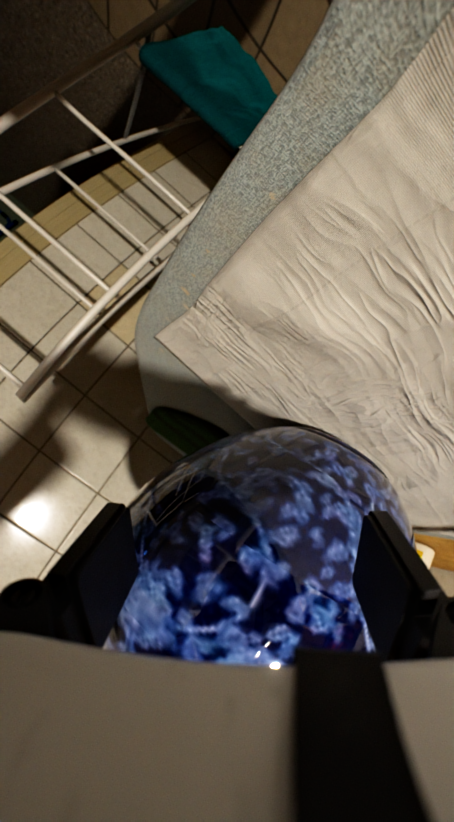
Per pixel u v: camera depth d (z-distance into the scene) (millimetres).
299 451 223
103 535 88
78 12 773
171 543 178
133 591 170
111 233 726
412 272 126
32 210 1770
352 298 156
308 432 256
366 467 230
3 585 546
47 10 814
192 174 854
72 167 1304
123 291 729
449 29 67
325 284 157
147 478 714
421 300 135
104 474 671
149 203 781
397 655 68
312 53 83
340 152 102
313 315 173
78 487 643
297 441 236
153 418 551
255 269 174
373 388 202
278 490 191
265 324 204
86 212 697
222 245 175
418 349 157
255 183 133
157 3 671
